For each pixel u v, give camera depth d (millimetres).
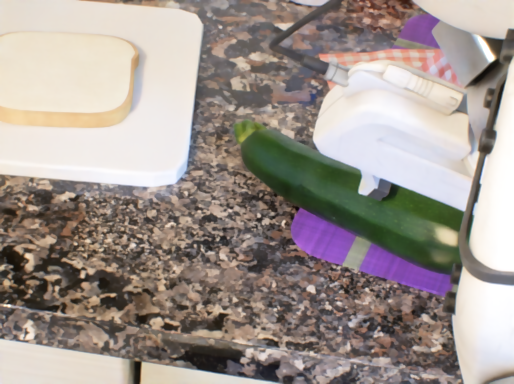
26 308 836
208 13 1108
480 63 696
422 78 744
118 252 881
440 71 1009
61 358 897
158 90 1000
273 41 753
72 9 1075
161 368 908
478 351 449
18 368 909
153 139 955
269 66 1056
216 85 1032
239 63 1057
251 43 1079
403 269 885
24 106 952
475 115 718
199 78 1037
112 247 884
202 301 852
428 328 849
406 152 786
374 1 1142
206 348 834
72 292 849
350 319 850
